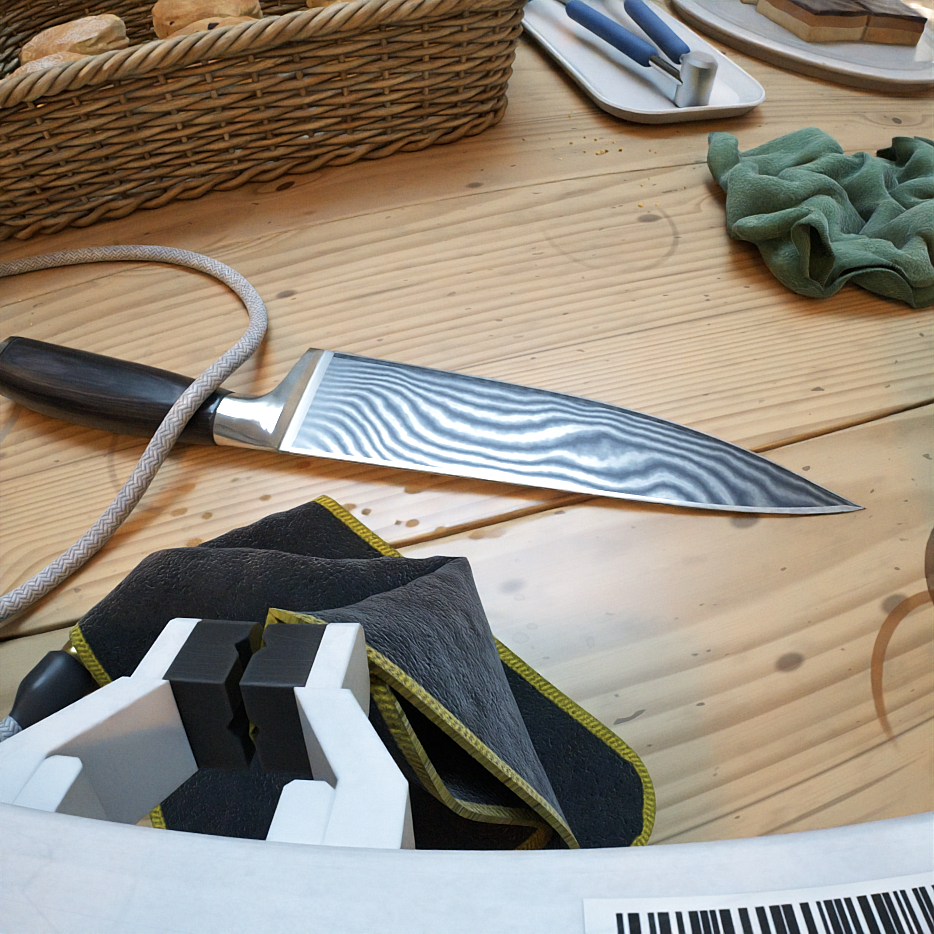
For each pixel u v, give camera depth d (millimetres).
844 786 153
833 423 217
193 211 294
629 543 195
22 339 222
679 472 204
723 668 173
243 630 96
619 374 231
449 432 211
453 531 200
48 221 283
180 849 51
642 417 216
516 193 292
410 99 285
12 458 217
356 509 203
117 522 193
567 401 219
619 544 195
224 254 274
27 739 71
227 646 92
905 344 239
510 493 205
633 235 274
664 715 166
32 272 276
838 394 225
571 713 166
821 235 224
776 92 357
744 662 173
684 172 302
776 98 352
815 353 236
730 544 193
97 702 79
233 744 90
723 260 265
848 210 263
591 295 253
